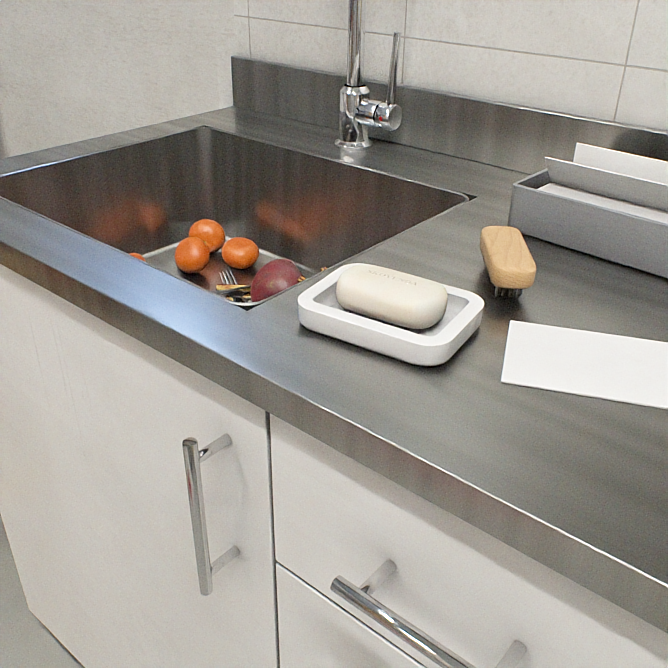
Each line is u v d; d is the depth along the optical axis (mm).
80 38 1442
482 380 504
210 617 746
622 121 823
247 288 971
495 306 600
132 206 1035
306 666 649
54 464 877
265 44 1130
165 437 658
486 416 468
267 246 1086
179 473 667
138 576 836
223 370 534
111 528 834
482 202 817
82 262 665
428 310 526
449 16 912
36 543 1053
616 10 783
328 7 1026
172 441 652
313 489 535
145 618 874
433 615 498
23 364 818
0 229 731
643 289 631
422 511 463
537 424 461
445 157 967
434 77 958
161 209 1075
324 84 1066
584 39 816
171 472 677
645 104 800
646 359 526
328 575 566
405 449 438
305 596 602
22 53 1605
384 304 532
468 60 918
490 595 452
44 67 1568
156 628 862
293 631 640
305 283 633
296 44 1089
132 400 673
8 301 777
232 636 728
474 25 895
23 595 1381
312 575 582
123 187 1015
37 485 949
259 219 1079
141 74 1359
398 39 897
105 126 1502
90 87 1484
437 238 724
